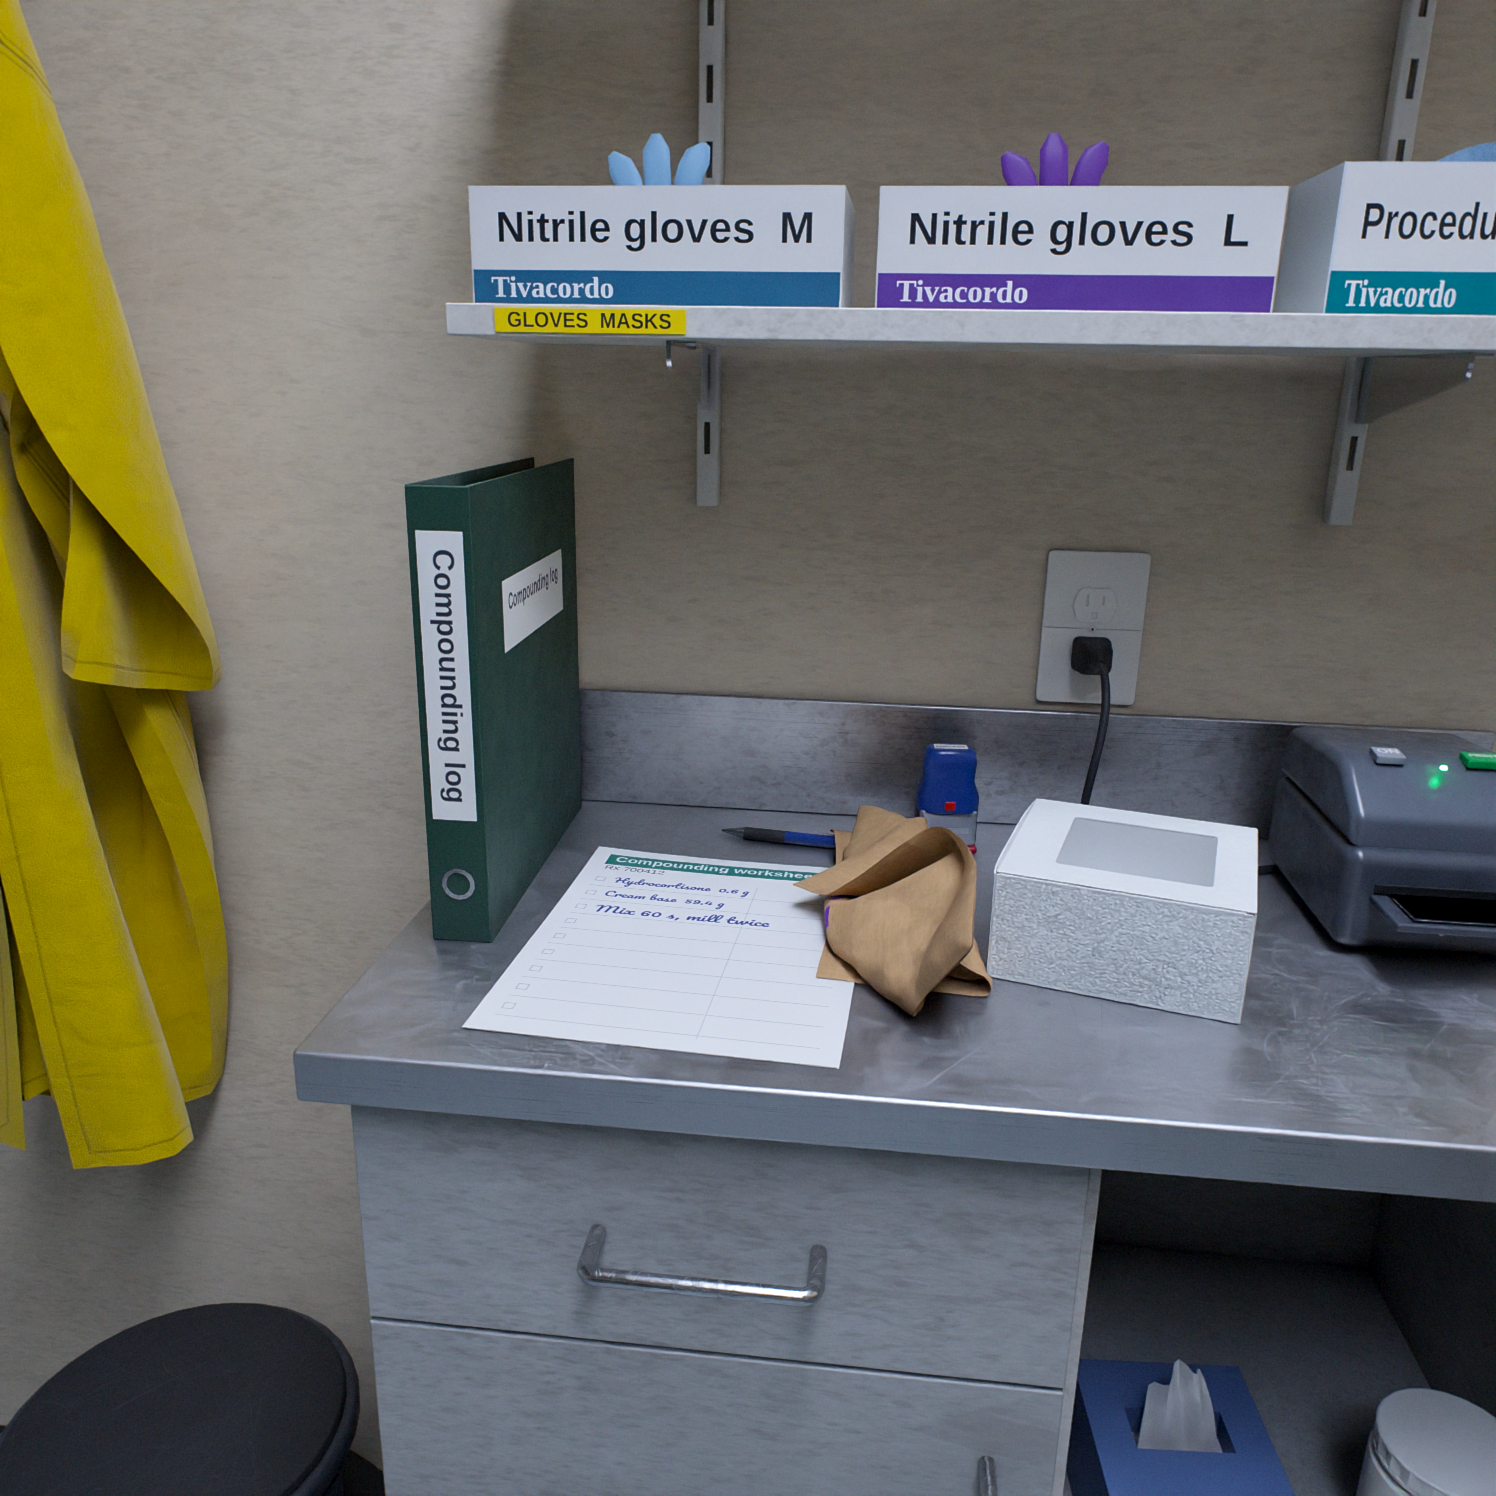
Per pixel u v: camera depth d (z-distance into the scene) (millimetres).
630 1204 699
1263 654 979
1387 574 950
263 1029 1196
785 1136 650
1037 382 939
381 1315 744
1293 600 964
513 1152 698
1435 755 820
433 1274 730
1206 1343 1021
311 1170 1239
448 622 741
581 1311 725
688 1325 719
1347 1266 1114
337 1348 1105
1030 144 892
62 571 946
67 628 913
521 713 852
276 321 993
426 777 773
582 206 755
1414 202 711
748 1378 725
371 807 1112
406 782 1100
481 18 910
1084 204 721
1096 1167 634
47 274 849
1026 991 753
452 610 739
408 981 751
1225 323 711
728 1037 692
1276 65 860
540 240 764
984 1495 697
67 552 928
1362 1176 618
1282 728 986
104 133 966
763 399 967
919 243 738
